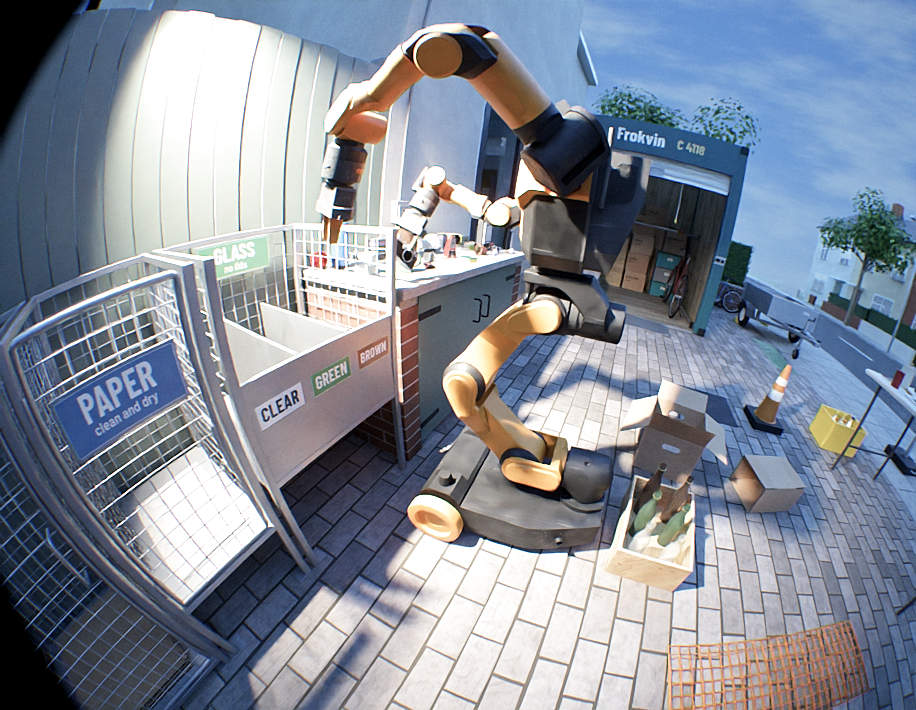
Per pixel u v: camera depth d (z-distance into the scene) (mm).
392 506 1139
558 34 2687
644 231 5178
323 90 870
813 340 3257
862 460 1651
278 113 750
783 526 1171
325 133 989
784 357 3706
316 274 1108
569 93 3763
